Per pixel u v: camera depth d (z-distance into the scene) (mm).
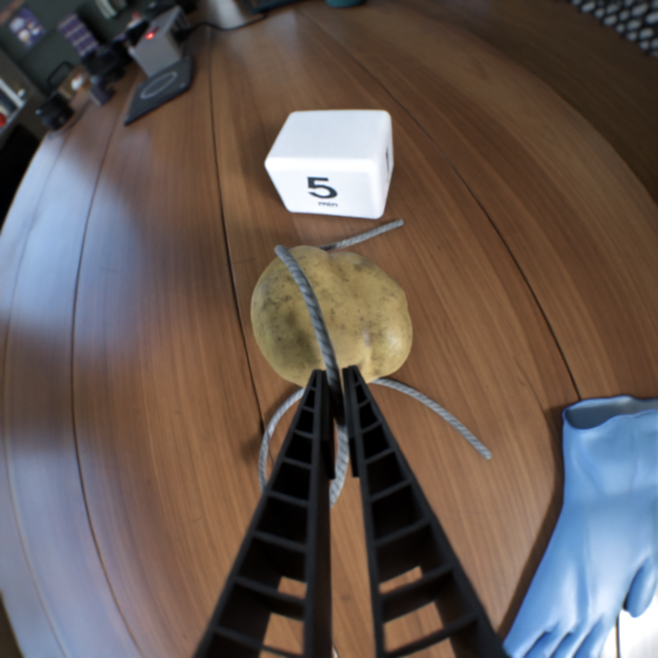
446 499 144
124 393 208
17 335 275
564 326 158
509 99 227
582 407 140
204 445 182
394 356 140
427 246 194
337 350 129
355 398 83
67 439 208
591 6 1473
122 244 264
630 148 945
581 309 158
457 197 202
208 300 217
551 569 106
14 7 744
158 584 153
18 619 142
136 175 302
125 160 324
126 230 270
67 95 879
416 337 177
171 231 251
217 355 201
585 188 182
